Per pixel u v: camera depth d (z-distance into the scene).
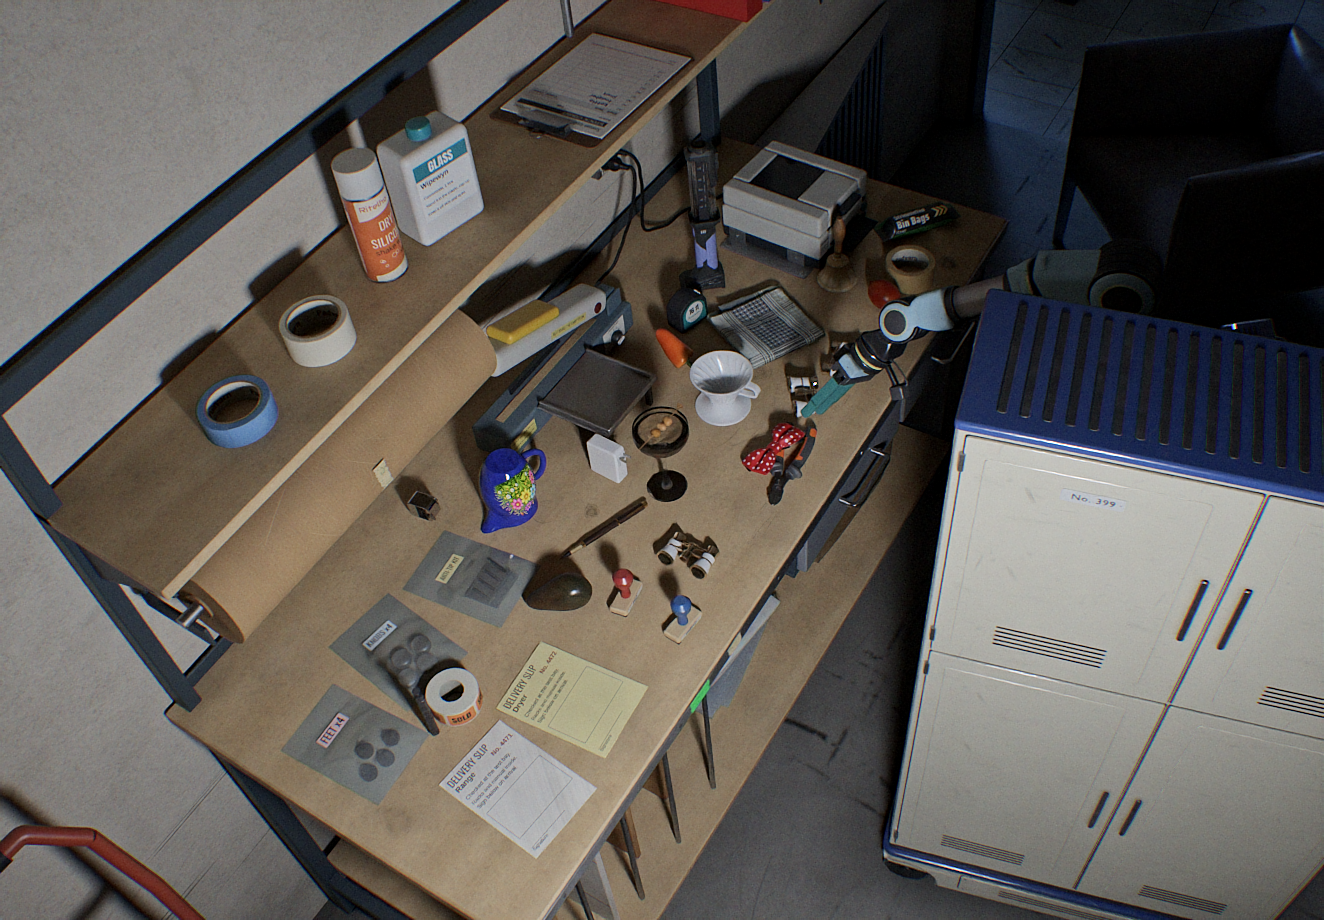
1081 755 1.926
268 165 1.702
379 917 2.425
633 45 2.180
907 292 2.441
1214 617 1.564
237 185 1.670
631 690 1.909
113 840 1.966
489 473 2.076
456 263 1.821
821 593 2.823
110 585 1.703
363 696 1.949
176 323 1.702
